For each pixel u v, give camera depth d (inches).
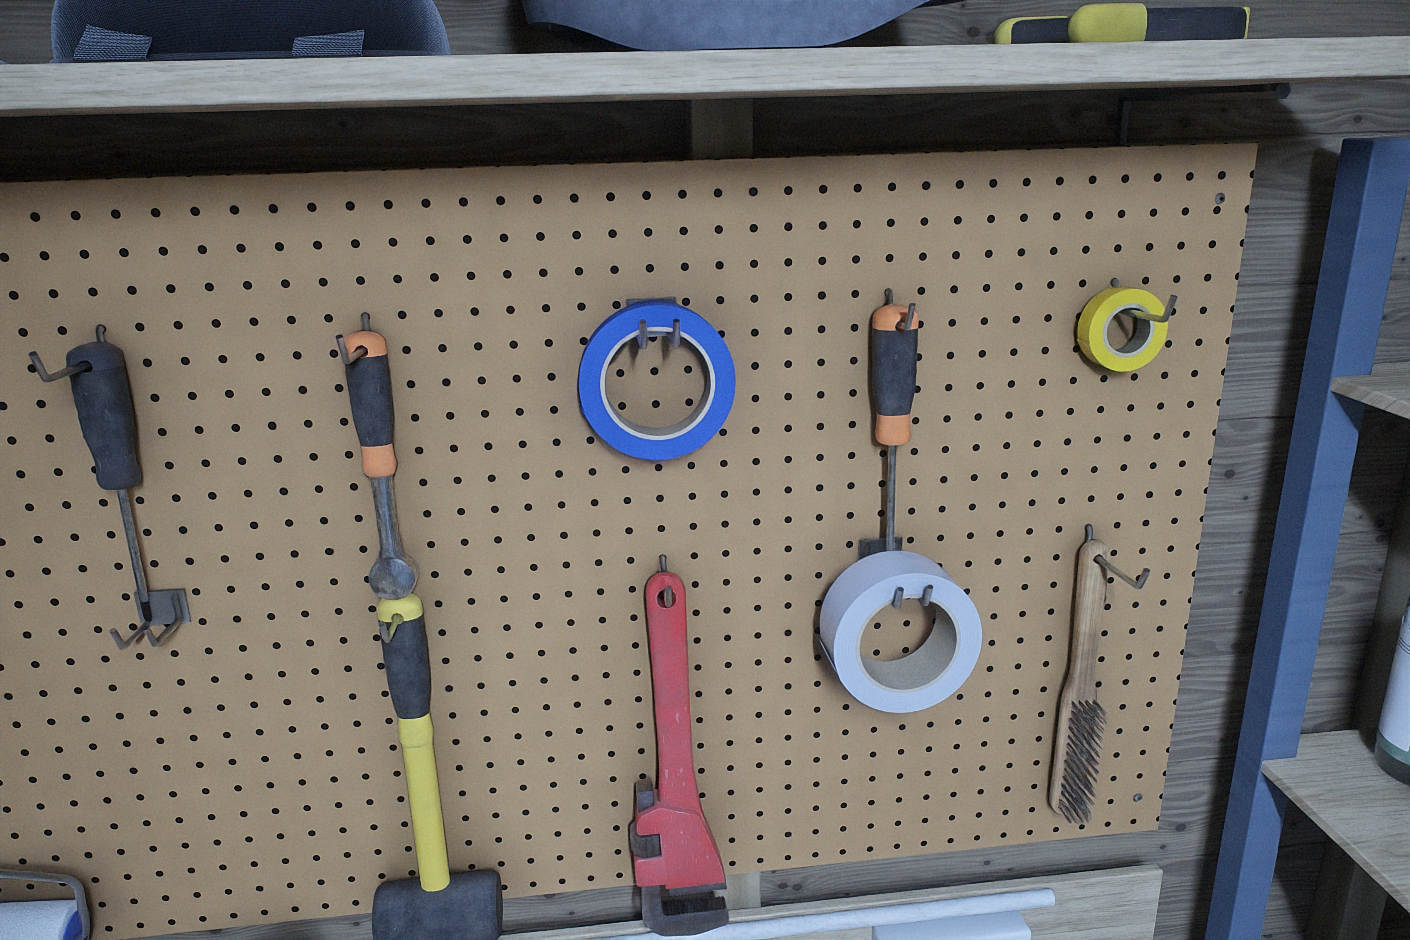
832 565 32.76
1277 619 35.28
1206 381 32.21
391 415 28.54
